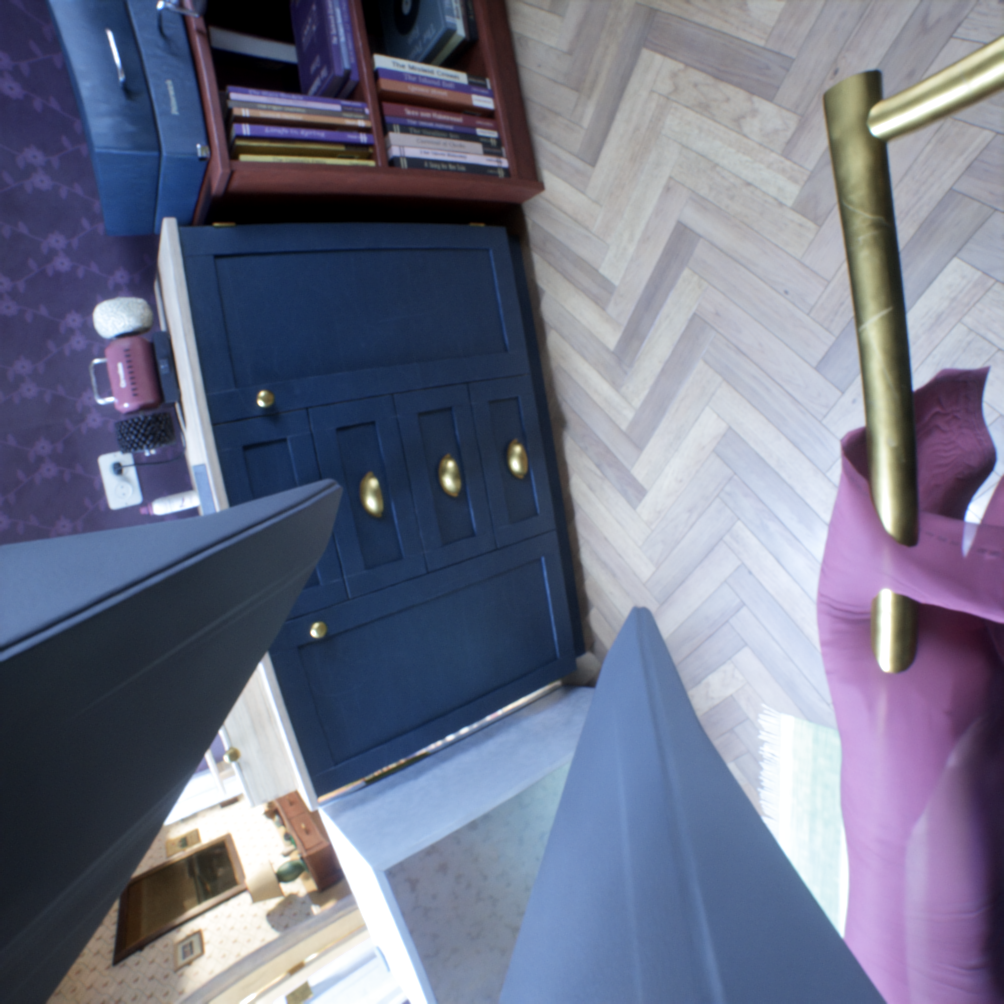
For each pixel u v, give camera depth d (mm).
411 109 1144
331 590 1174
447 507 1340
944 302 738
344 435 1185
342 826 1190
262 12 1381
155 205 1052
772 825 1231
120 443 1110
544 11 1179
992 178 659
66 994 2678
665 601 1378
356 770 1216
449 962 1019
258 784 1116
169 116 866
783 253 924
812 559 1030
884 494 167
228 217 1124
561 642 1561
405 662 1291
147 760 60
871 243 151
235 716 1100
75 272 1187
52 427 1183
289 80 1387
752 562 1147
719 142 953
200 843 3665
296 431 1116
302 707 1141
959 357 741
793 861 1194
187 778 71
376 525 1237
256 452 1078
